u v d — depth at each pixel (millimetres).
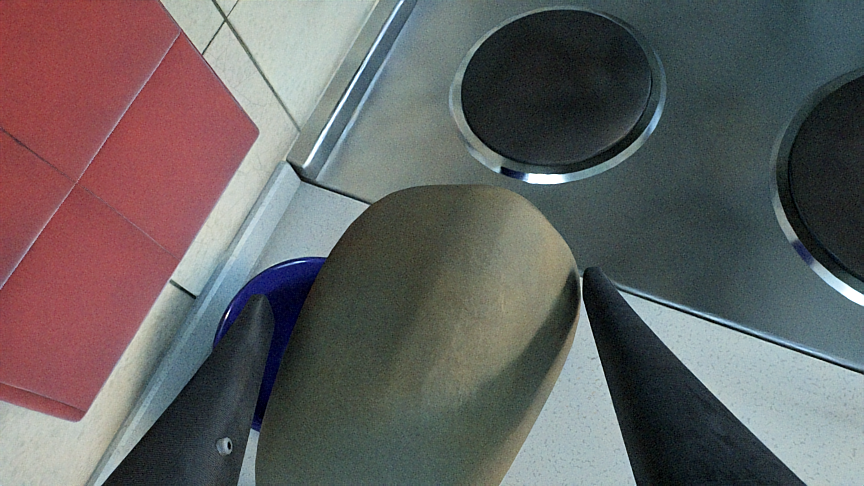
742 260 474
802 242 466
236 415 122
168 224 382
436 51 606
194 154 384
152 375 497
